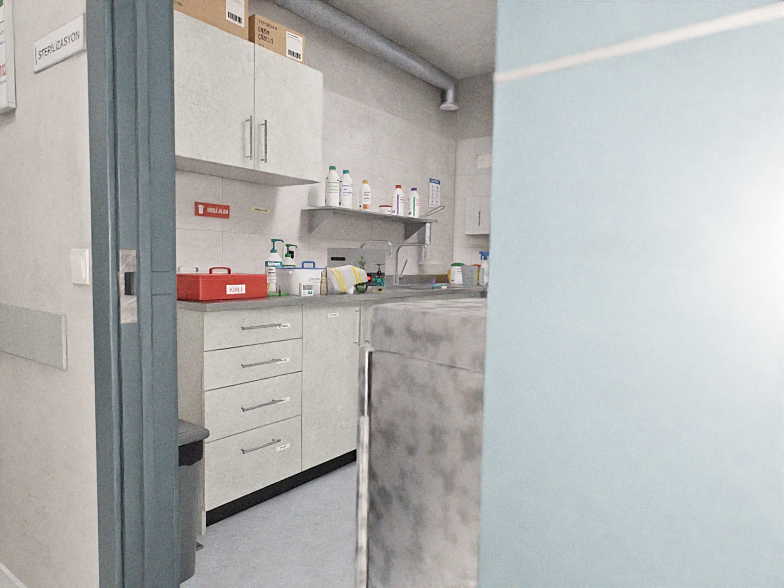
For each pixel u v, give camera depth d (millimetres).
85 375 1256
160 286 1206
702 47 394
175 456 1274
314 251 3195
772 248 372
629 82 430
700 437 407
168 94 1193
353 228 3469
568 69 463
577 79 458
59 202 1294
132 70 1125
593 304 457
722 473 398
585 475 468
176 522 1288
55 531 1408
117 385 1151
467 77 4365
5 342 1527
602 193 448
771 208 371
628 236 435
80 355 1266
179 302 2019
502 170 510
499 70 507
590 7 448
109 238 1119
